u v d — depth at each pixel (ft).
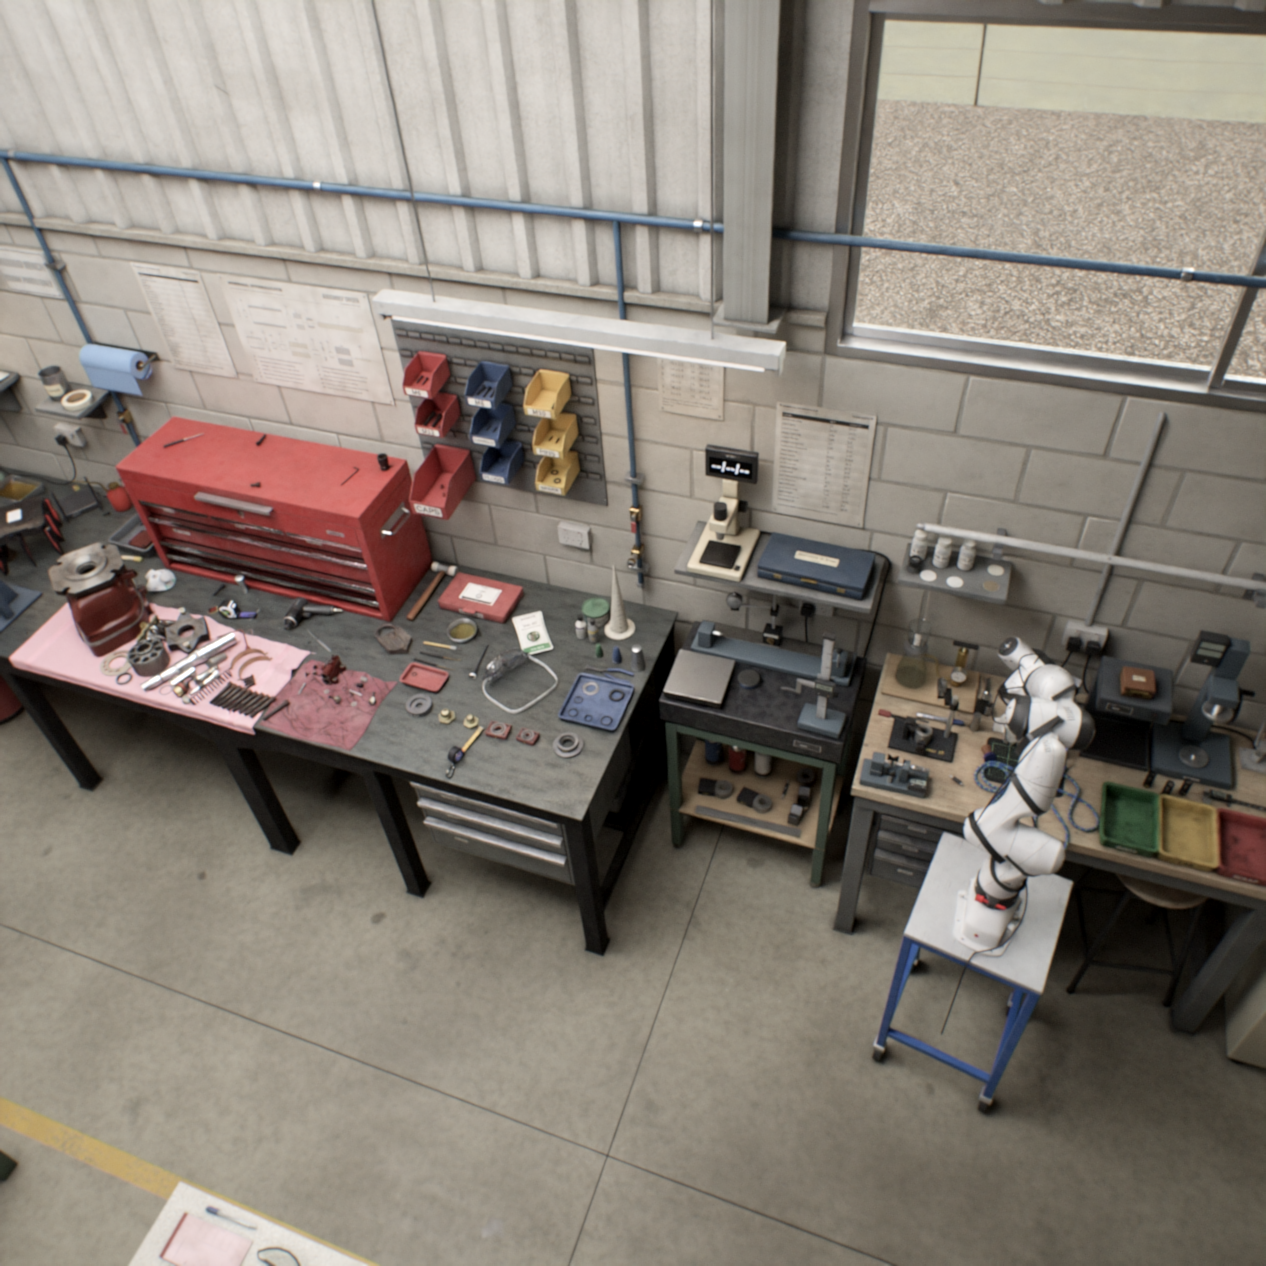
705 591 12.257
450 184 9.679
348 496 11.734
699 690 11.358
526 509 12.380
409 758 11.085
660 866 13.343
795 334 9.554
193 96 10.105
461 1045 11.831
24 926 13.257
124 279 12.128
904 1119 10.989
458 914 13.020
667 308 9.838
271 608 12.900
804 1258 10.132
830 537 11.039
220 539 12.847
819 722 10.976
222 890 13.466
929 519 10.433
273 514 11.956
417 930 12.895
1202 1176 10.441
